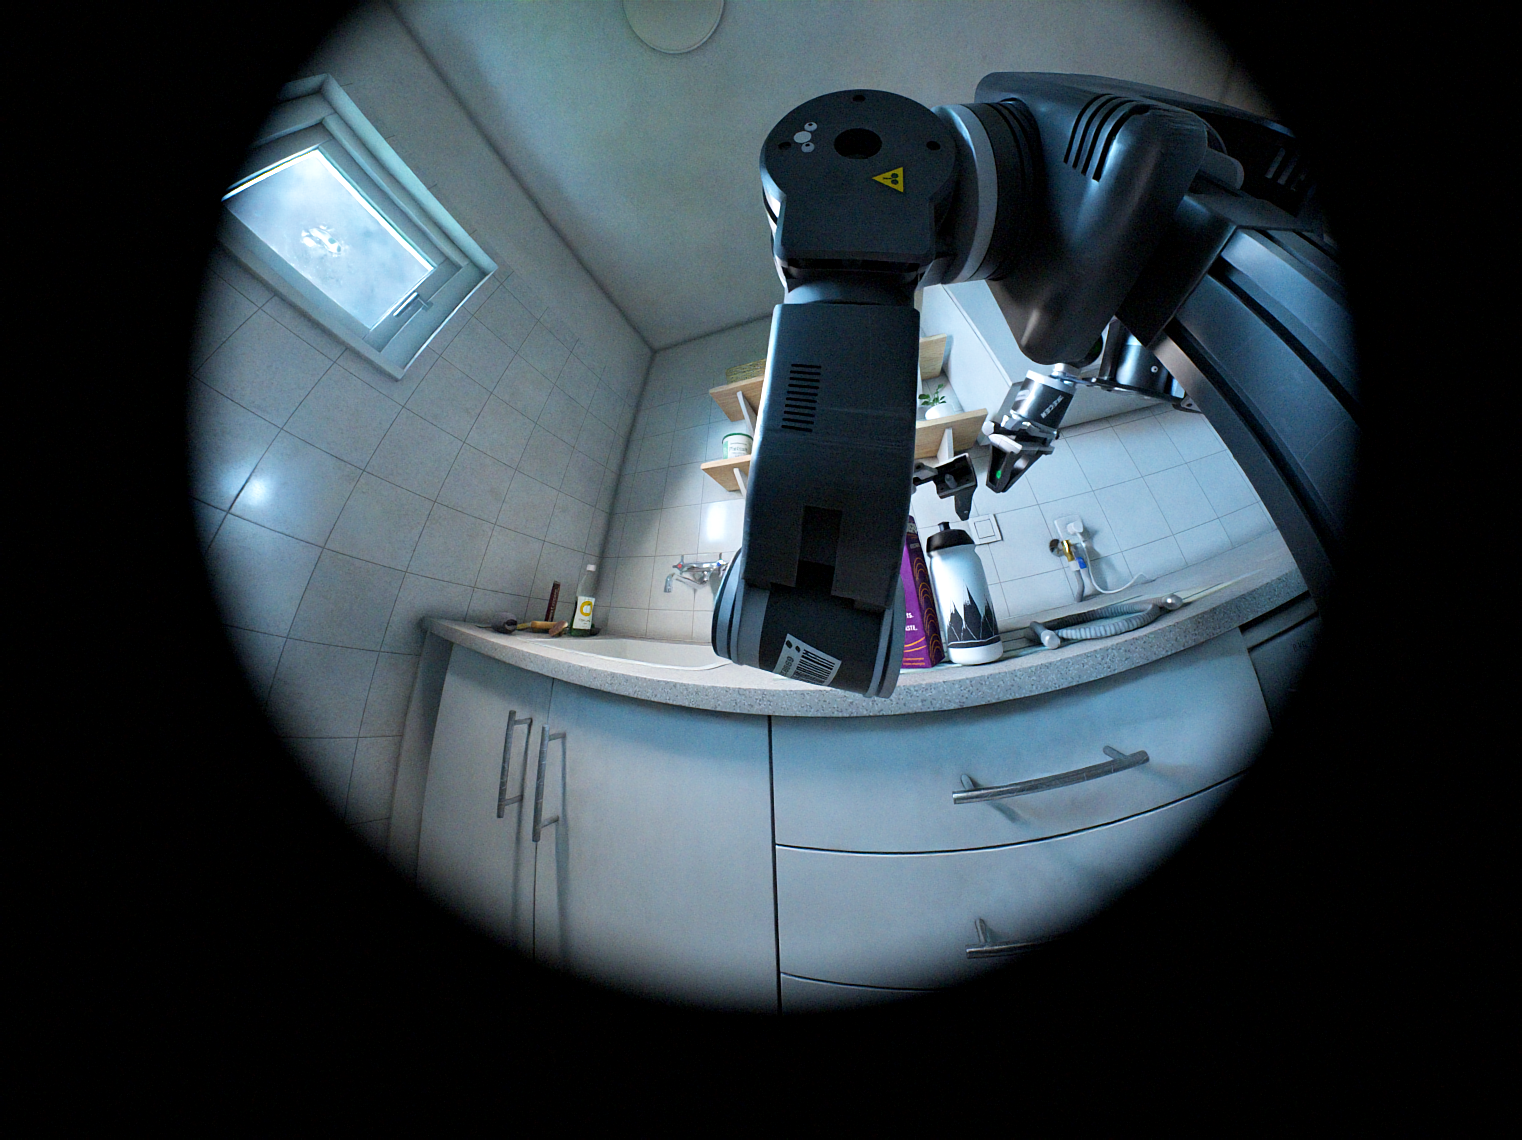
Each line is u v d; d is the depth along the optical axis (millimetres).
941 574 365
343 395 469
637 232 1308
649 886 208
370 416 526
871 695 104
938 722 256
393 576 505
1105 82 85
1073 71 704
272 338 324
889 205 107
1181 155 51
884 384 110
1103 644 229
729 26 714
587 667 382
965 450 979
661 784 285
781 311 125
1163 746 154
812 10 679
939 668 313
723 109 933
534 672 414
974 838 178
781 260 117
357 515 462
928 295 1149
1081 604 572
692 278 1533
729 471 1039
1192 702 161
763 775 271
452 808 285
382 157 549
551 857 236
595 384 1387
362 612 417
